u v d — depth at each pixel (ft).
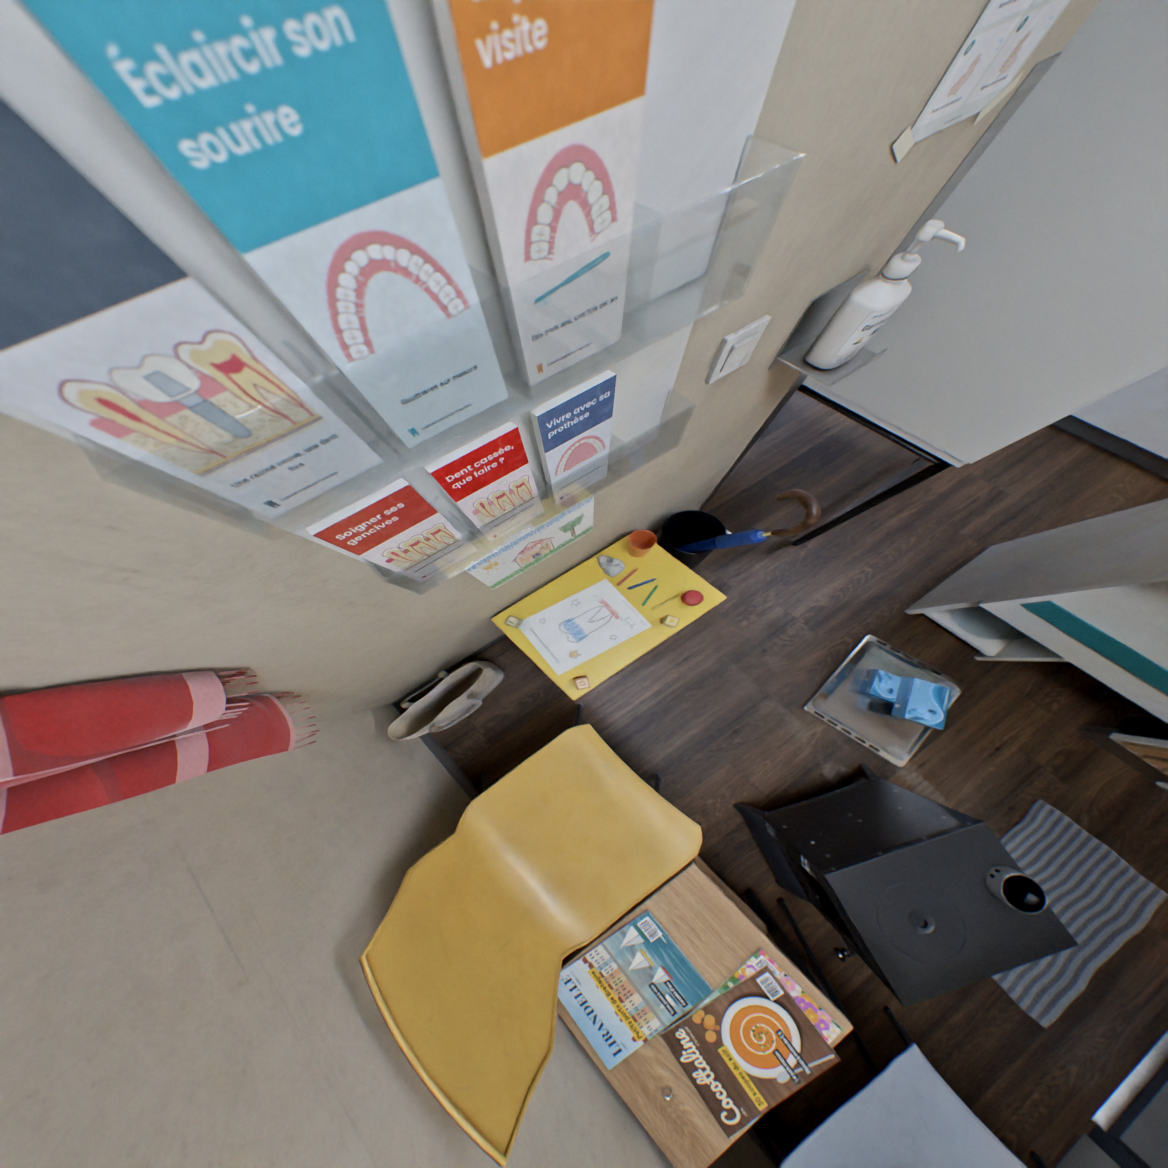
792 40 0.730
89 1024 1.212
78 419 0.536
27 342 0.449
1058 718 4.189
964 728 4.202
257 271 0.508
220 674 1.523
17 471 0.629
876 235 1.521
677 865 2.647
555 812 2.877
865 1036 3.376
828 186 1.128
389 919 1.946
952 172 1.439
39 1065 1.097
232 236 0.468
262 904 1.828
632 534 3.184
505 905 2.544
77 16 0.313
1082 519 5.001
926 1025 3.381
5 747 0.912
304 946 1.817
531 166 0.580
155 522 0.843
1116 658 3.148
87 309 0.453
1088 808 3.885
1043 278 1.875
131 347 0.503
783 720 4.325
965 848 2.701
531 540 2.297
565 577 3.379
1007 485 5.234
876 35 0.815
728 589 4.910
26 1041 1.111
